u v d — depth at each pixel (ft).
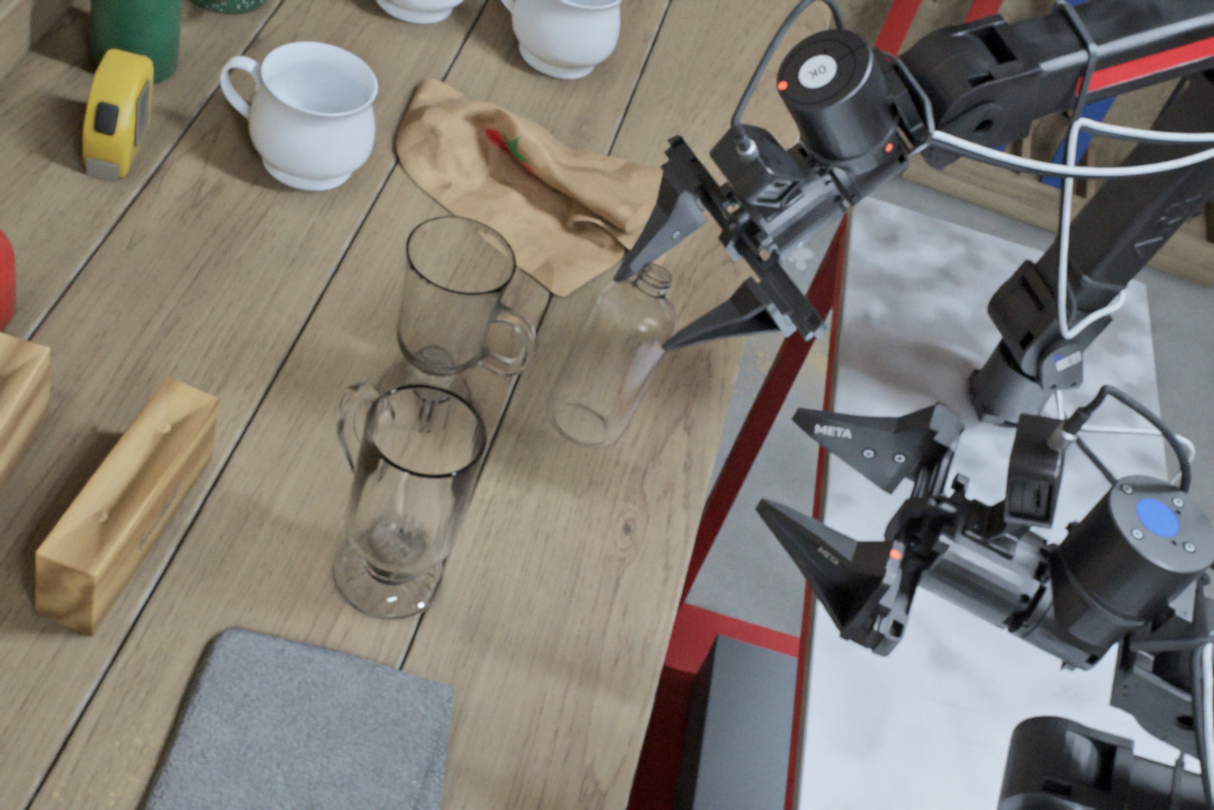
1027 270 4.182
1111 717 3.870
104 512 3.187
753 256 3.502
